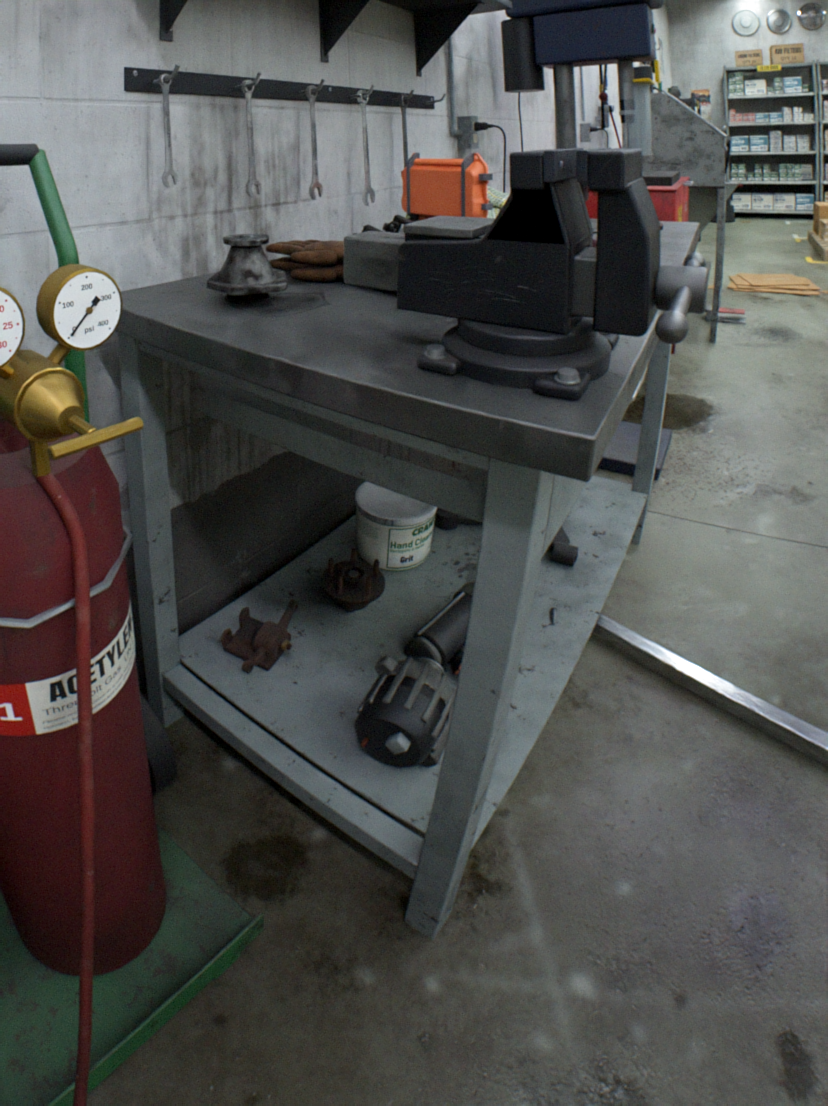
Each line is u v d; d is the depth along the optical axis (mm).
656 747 659
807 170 5807
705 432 1731
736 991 271
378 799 582
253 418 780
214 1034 338
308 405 632
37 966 395
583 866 492
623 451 1654
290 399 651
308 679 837
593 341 502
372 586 1024
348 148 1420
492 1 1510
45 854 384
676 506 1362
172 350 736
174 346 733
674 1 7202
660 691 777
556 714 793
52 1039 311
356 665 861
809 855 386
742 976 283
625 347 543
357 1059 301
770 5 6230
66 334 432
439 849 453
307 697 795
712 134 2590
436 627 855
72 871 388
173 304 837
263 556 1197
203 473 1080
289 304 822
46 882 383
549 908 444
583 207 547
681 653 852
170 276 1040
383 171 1530
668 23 7286
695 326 2839
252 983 400
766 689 692
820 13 5734
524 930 422
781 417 1691
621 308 450
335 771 640
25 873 385
